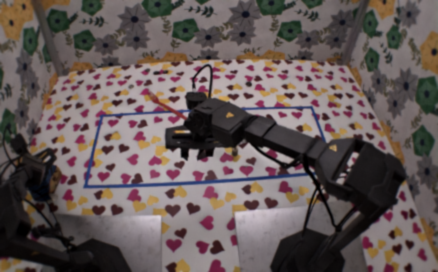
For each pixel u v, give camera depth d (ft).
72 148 2.942
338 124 3.262
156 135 3.087
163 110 3.326
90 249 1.960
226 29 3.568
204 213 2.533
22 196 1.033
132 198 2.600
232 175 2.794
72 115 3.262
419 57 2.334
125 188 2.664
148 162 2.864
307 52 3.942
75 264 1.560
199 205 2.582
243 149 2.996
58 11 2.953
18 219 0.896
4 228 0.887
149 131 3.121
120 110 3.319
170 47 3.731
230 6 3.282
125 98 3.451
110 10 3.126
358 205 1.103
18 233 0.949
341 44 3.814
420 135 2.467
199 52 3.847
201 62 3.934
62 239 1.285
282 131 1.434
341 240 1.496
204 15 3.367
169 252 2.286
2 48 2.224
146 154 2.925
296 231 2.390
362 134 3.174
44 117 3.240
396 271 2.089
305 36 3.703
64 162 2.819
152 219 2.439
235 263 2.241
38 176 1.612
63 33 3.255
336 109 3.425
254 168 2.850
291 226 2.422
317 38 3.731
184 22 3.427
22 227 0.955
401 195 2.628
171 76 3.726
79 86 3.611
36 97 3.105
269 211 2.517
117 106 3.361
